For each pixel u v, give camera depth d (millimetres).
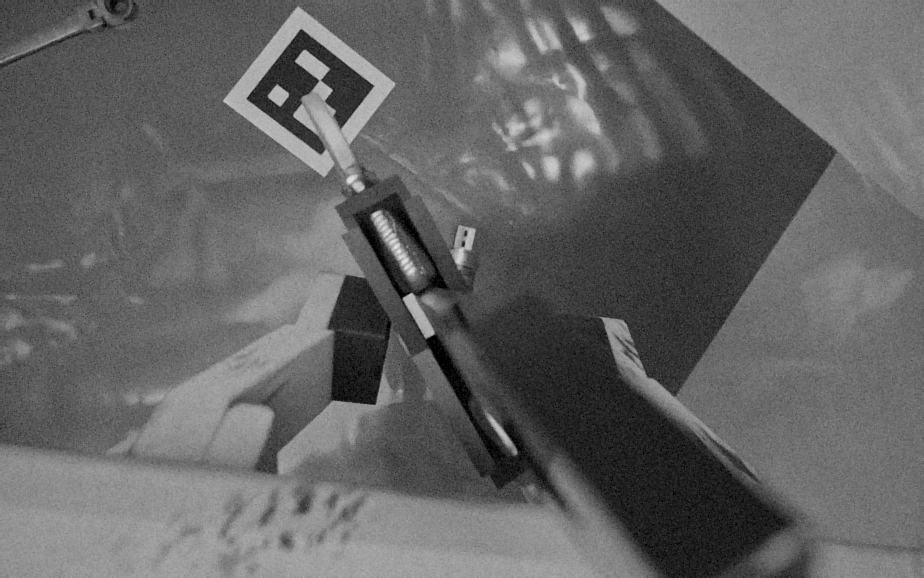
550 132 366
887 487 408
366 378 85
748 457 392
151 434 57
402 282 71
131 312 335
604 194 372
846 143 395
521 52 362
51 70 325
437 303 53
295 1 342
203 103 337
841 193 396
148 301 336
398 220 76
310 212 347
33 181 326
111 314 334
